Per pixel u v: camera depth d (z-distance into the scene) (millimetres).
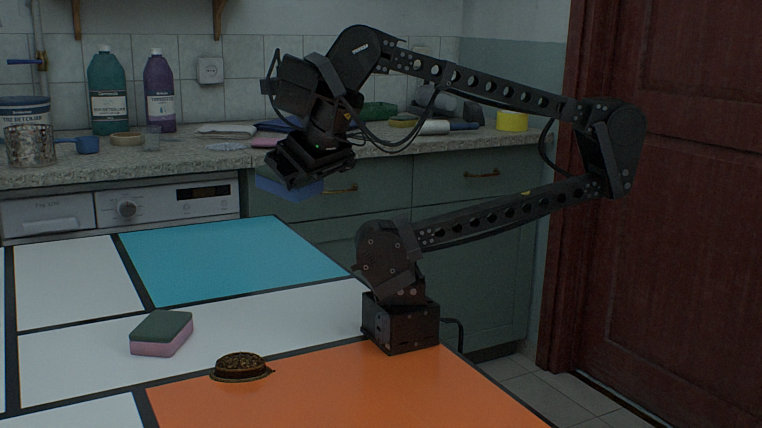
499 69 2588
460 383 929
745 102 1870
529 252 2497
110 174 1663
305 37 2456
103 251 1404
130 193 1754
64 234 1705
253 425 822
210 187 1853
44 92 2061
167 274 1290
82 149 1782
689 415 2141
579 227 2376
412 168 2147
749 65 1837
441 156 2189
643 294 2253
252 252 1420
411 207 2198
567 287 2428
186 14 2245
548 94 959
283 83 905
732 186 1925
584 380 2484
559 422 2224
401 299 1006
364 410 859
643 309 2261
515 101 956
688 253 2081
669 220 2128
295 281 1271
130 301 1165
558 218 2383
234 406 861
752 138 1850
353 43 884
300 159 966
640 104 2166
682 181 2069
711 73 1940
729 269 1964
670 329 2174
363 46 887
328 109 918
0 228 1635
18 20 2014
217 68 2300
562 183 1017
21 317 1093
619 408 2314
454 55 2787
